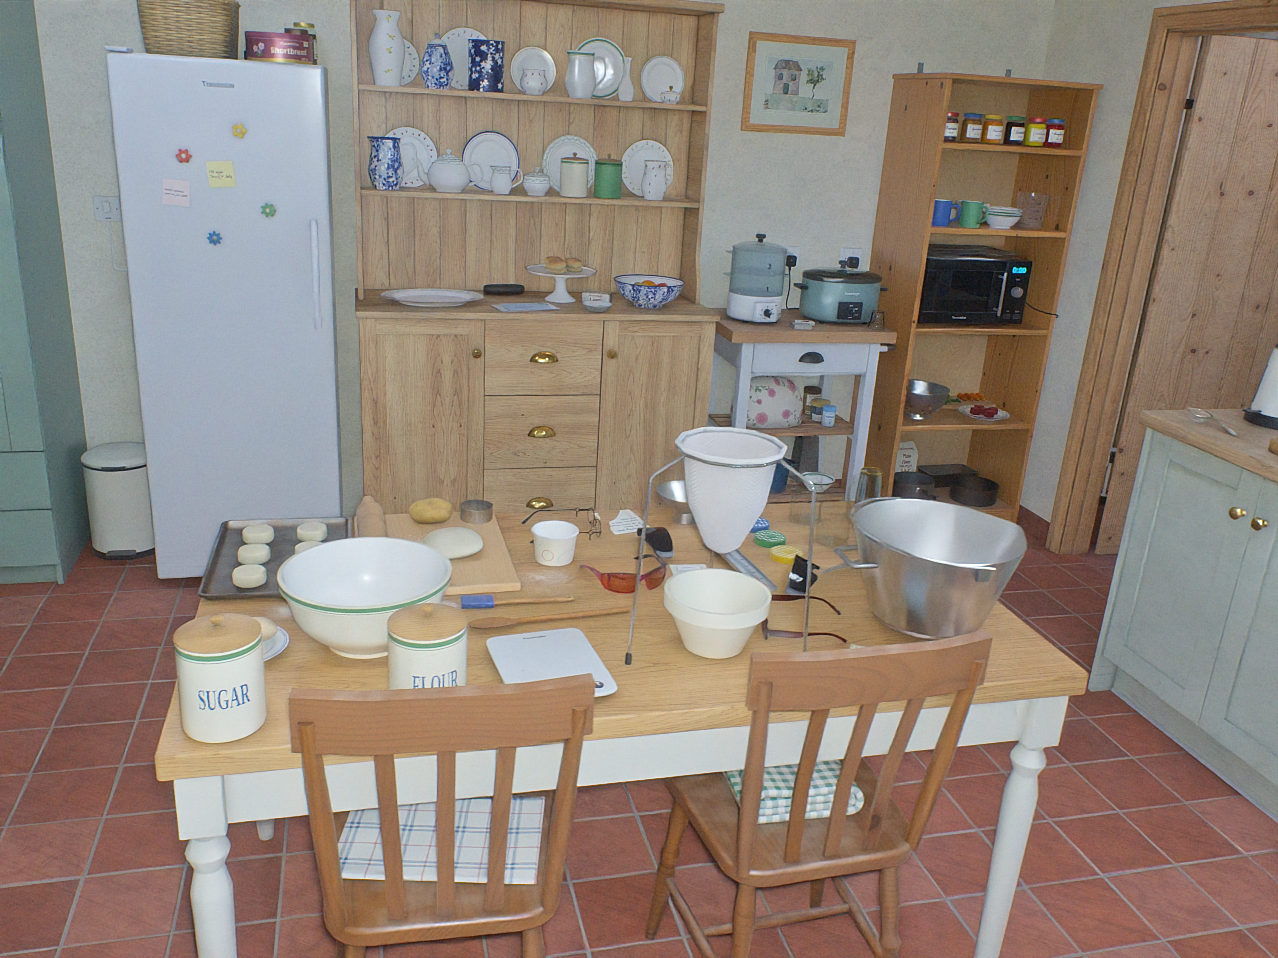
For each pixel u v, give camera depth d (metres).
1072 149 4.076
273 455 3.510
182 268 3.249
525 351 3.761
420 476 3.828
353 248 3.929
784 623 1.943
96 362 3.840
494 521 2.278
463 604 1.918
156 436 3.397
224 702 1.467
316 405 3.491
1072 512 4.292
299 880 2.312
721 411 4.526
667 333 3.872
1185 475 2.912
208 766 1.474
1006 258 4.231
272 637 1.762
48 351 3.473
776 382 4.194
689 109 3.869
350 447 4.178
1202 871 2.519
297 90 3.163
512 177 3.941
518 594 1.991
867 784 2.010
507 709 1.451
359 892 1.661
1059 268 4.207
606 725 1.615
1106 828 2.652
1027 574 4.133
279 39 3.199
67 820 2.453
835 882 2.152
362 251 3.923
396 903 1.597
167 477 3.449
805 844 1.834
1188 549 2.909
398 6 3.679
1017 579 4.082
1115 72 3.955
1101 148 4.041
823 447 4.587
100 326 3.803
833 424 4.275
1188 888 2.459
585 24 3.851
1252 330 4.153
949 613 1.841
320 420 3.510
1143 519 3.063
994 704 1.850
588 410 3.895
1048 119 4.080
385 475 3.794
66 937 2.121
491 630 1.851
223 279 3.289
